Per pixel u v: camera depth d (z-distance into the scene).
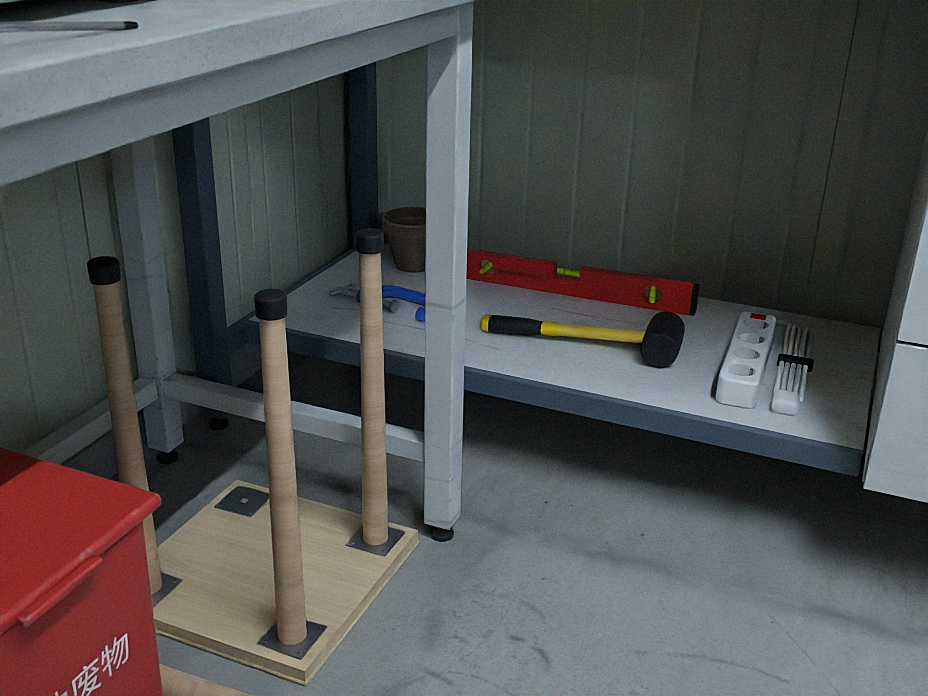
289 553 1.129
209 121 1.605
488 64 1.853
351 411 1.734
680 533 1.437
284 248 1.883
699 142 1.756
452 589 1.316
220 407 1.479
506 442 1.652
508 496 1.512
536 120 1.858
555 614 1.276
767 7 1.629
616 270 1.911
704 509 1.492
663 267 1.871
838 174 1.685
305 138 1.878
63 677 0.777
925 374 1.170
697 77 1.715
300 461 1.587
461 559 1.373
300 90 1.832
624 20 1.726
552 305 1.741
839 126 1.656
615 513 1.478
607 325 1.670
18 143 0.580
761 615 1.283
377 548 1.352
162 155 1.516
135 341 1.487
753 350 1.500
